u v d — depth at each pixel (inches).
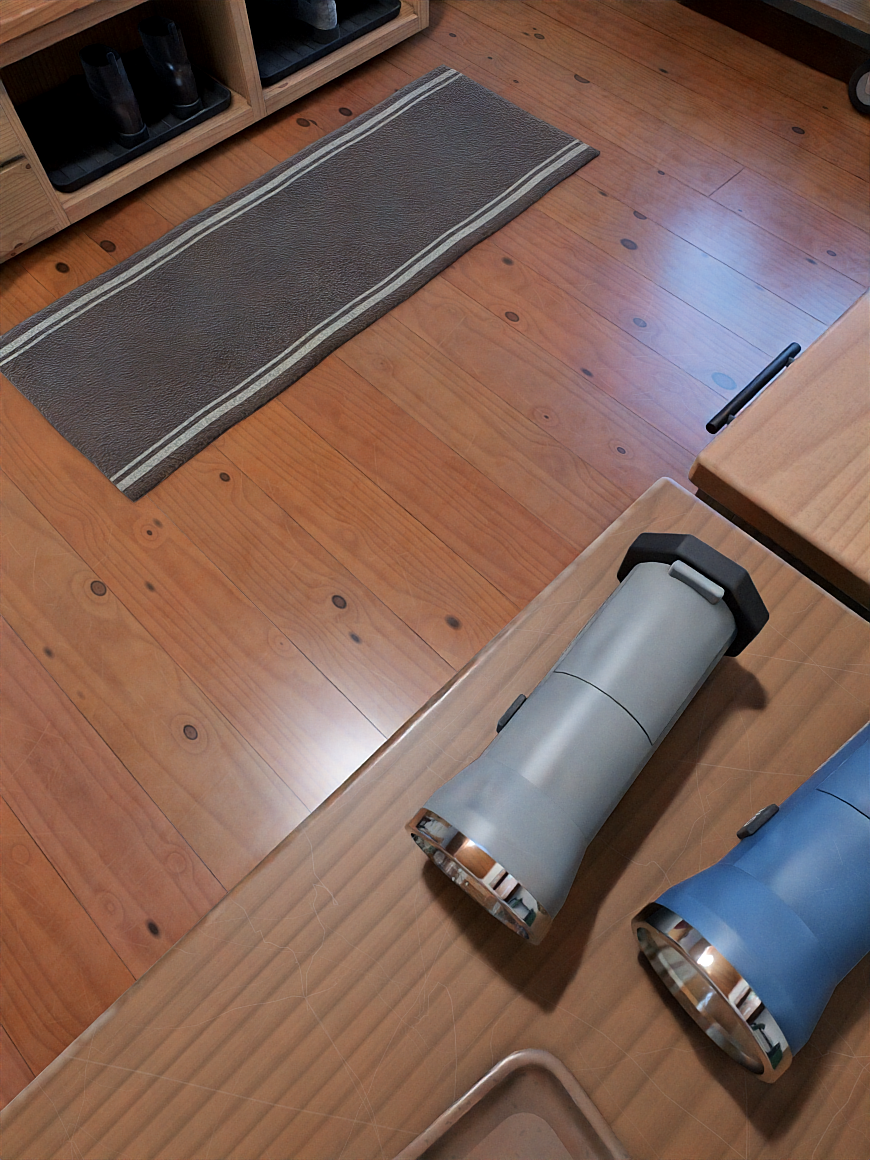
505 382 63.61
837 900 10.51
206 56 76.03
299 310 66.92
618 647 12.25
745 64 84.57
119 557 55.88
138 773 48.73
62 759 49.11
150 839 46.89
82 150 71.68
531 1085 11.17
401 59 84.74
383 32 81.21
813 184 75.32
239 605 54.15
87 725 50.14
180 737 49.80
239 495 58.39
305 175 75.04
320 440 60.80
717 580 12.52
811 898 10.51
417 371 64.11
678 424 61.67
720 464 20.06
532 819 10.89
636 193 74.59
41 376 63.17
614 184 75.19
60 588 54.71
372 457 60.06
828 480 19.84
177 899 45.35
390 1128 11.23
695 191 74.76
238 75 74.14
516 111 79.84
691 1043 11.74
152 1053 11.65
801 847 10.98
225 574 55.28
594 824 11.48
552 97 81.65
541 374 64.02
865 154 77.48
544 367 64.37
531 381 63.67
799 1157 11.09
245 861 46.33
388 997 12.00
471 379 63.74
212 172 75.77
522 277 69.24
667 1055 11.66
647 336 66.02
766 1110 11.35
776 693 14.31
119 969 43.65
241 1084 11.47
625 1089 11.46
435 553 56.14
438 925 12.48
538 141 77.63
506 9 89.44
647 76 83.47
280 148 77.53
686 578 12.60
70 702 50.85
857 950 10.54
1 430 61.12
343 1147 11.13
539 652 14.67
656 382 63.67
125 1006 11.93
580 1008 11.95
